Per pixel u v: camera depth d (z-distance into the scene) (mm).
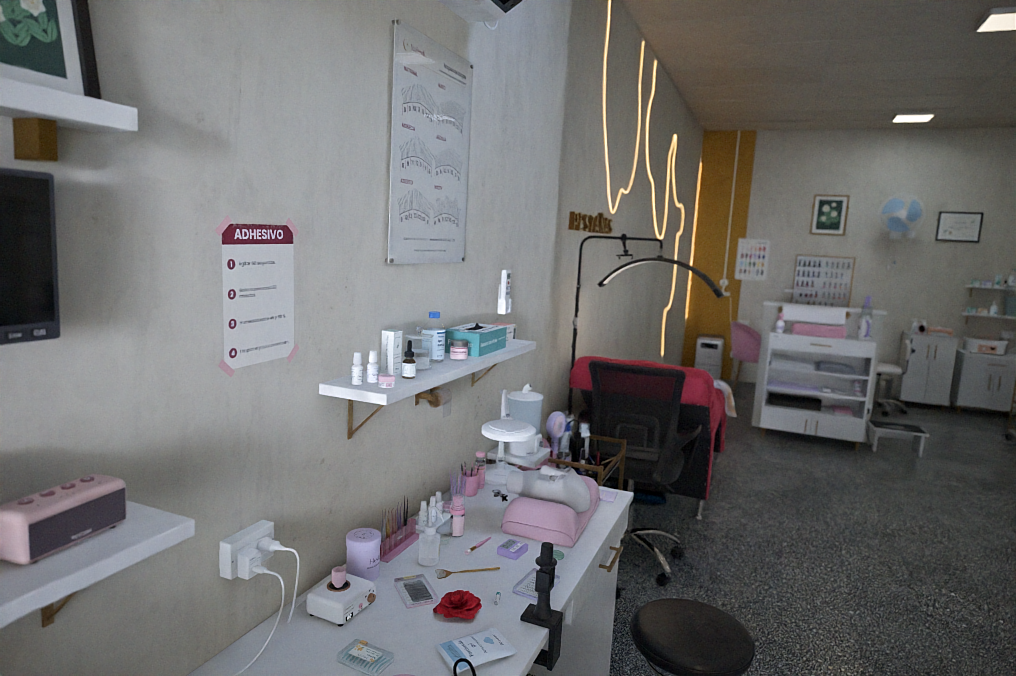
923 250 7329
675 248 7004
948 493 4603
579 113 3446
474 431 2318
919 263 7357
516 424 1900
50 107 809
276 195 1303
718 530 3789
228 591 1294
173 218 1089
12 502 817
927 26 4097
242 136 1207
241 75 1190
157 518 948
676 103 6134
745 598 3060
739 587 3158
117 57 972
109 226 988
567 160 3344
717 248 8161
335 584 1433
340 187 1486
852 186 7526
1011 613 3055
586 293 3936
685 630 1865
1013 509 4366
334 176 1462
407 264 1786
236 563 1265
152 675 1146
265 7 1226
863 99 6062
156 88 1036
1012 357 6810
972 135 7043
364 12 1500
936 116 6611
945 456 5481
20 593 742
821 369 5562
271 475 1374
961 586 3285
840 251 7645
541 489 1913
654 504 4121
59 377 942
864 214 7511
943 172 7179
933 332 7179
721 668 1740
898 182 7349
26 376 900
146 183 1037
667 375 2992
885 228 7446
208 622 1254
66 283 937
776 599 3066
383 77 1595
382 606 1472
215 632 1273
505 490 2191
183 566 1184
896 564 3485
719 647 1800
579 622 2345
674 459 3201
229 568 1254
